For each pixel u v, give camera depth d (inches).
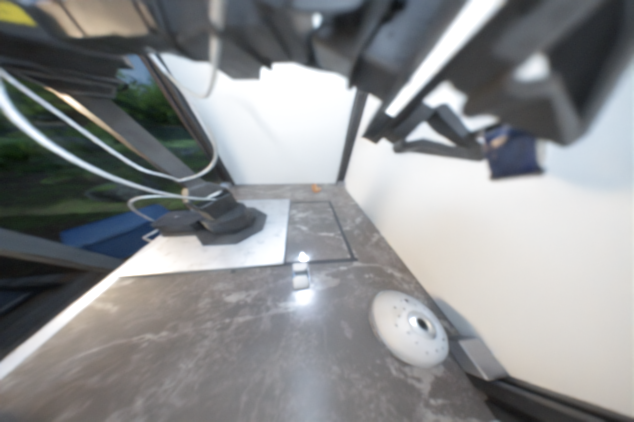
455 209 8.24
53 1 3.81
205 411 5.90
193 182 11.08
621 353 4.07
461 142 4.45
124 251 42.84
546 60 2.31
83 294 34.14
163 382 6.52
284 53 3.84
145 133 8.86
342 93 17.79
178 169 10.27
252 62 4.42
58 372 6.69
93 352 7.29
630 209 3.85
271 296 9.93
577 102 2.37
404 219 12.42
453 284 8.61
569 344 4.88
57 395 6.13
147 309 9.03
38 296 33.46
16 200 71.44
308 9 2.57
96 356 7.17
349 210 20.60
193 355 7.30
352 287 10.67
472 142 4.33
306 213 19.55
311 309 9.30
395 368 7.12
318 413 5.93
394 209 13.68
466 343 7.23
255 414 5.87
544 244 5.26
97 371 6.75
